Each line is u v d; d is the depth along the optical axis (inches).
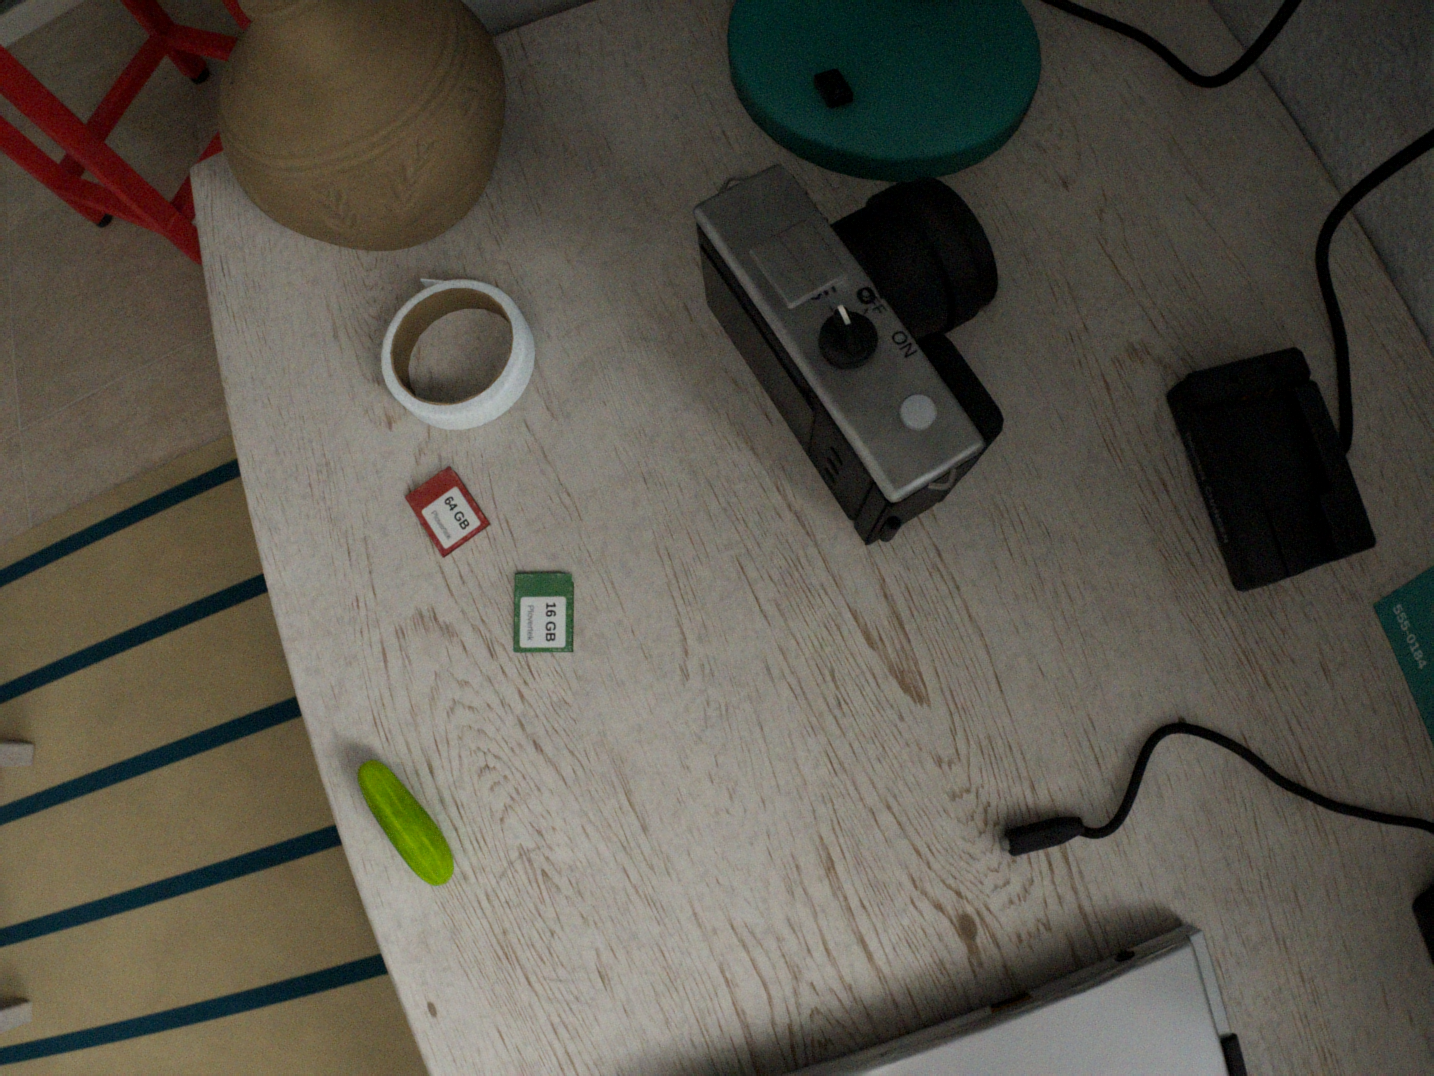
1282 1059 12.04
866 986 12.70
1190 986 11.57
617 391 14.80
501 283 15.31
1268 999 12.28
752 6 15.41
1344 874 12.63
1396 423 14.17
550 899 13.16
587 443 14.64
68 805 42.42
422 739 13.74
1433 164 12.86
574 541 14.31
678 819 13.35
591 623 14.03
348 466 14.73
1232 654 13.49
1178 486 14.10
